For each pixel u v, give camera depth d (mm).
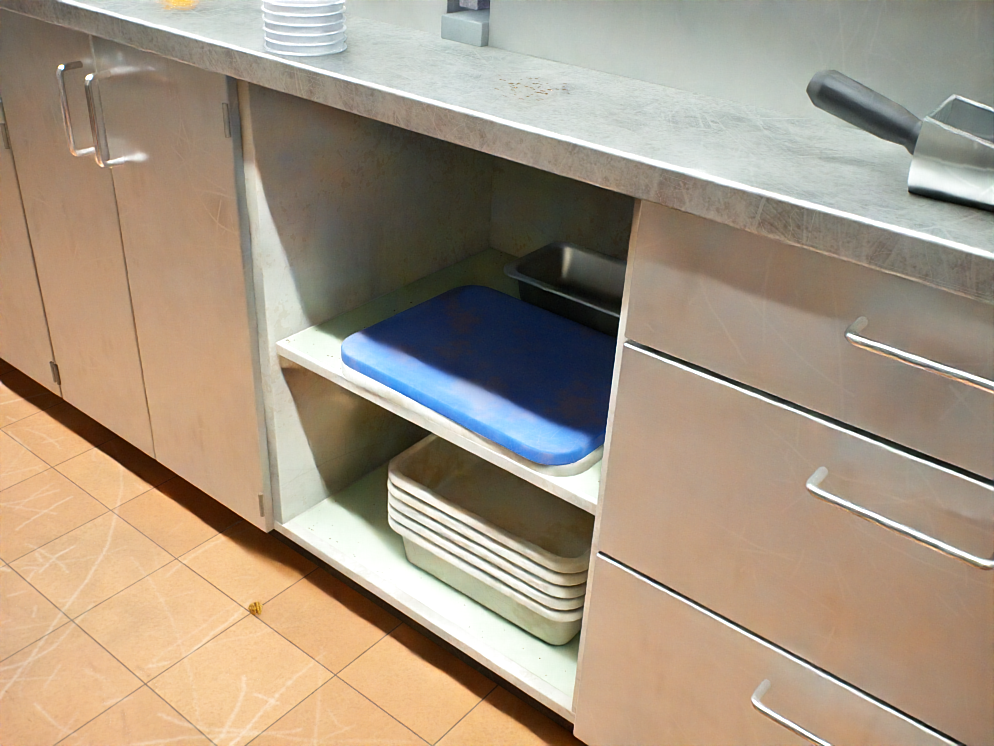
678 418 1008
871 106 854
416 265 1674
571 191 1659
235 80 1279
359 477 1760
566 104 1041
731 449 980
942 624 903
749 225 855
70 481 1913
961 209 817
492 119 992
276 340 1478
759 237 875
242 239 1381
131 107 1428
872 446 881
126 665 1525
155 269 1554
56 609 1620
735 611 1055
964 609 883
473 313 1510
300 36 1162
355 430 1703
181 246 1481
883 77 971
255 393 1508
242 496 1649
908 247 775
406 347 1410
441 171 1638
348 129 1440
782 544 984
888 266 791
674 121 1004
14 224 1813
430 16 1301
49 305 1846
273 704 1473
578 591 1348
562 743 1435
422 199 1626
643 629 1156
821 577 969
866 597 944
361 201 1515
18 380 2219
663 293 962
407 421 1814
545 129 961
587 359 1402
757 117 1030
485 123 998
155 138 1419
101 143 1517
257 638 1585
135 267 1591
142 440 1809
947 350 806
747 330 918
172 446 1742
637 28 1119
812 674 1021
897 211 807
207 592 1669
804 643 1012
